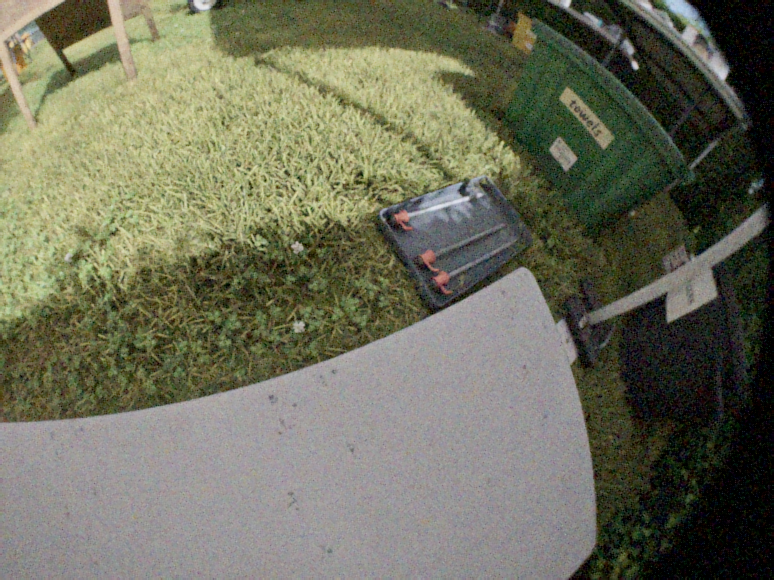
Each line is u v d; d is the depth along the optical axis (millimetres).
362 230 447
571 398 273
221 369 354
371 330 389
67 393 297
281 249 413
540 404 276
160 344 351
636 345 296
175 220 407
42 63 1243
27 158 514
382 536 206
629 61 697
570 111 399
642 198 275
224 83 604
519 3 1652
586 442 230
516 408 277
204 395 335
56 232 425
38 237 394
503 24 1596
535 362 306
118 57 863
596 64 245
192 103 594
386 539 204
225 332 345
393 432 272
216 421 270
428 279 424
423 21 1244
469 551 178
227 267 384
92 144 530
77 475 201
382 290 391
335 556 193
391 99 601
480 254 451
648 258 471
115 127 521
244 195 452
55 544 119
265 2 1263
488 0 2025
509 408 278
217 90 613
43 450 202
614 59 954
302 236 420
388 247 451
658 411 174
